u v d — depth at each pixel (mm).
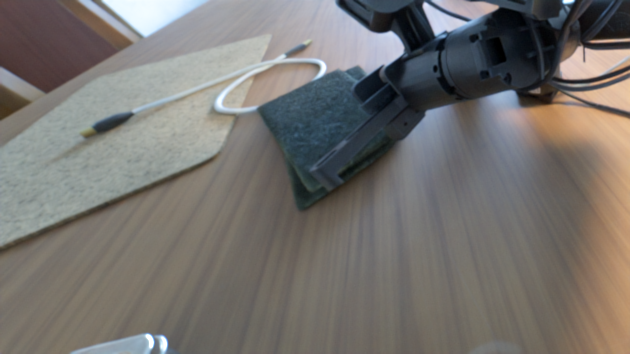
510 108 315
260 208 220
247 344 152
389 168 249
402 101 191
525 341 150
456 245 192
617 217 206
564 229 199
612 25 246
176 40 505
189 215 217
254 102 339
